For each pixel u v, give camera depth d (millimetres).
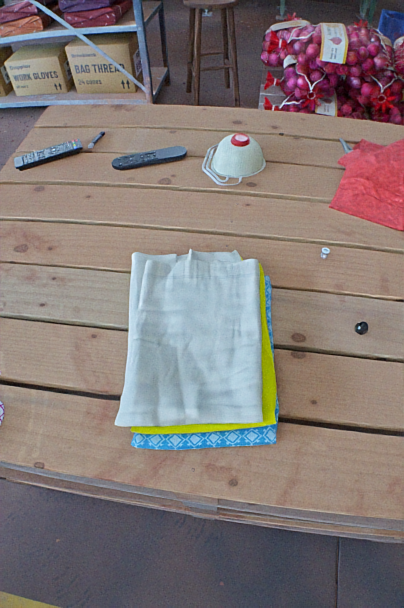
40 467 514
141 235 725
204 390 533
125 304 645
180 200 772
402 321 617
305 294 647
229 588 1034
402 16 2807
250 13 3213
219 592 1029
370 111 1825
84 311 640
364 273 668
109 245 714
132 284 637
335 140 881
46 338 615
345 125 908
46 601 1018
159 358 557
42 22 1744
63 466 513
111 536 1109
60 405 558
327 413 542
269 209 753
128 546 1094
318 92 1622
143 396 512
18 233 739
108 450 523
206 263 646
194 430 505
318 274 668
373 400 550
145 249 706
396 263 679
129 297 652
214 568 1061
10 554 1081
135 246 711
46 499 1163
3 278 682
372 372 572
